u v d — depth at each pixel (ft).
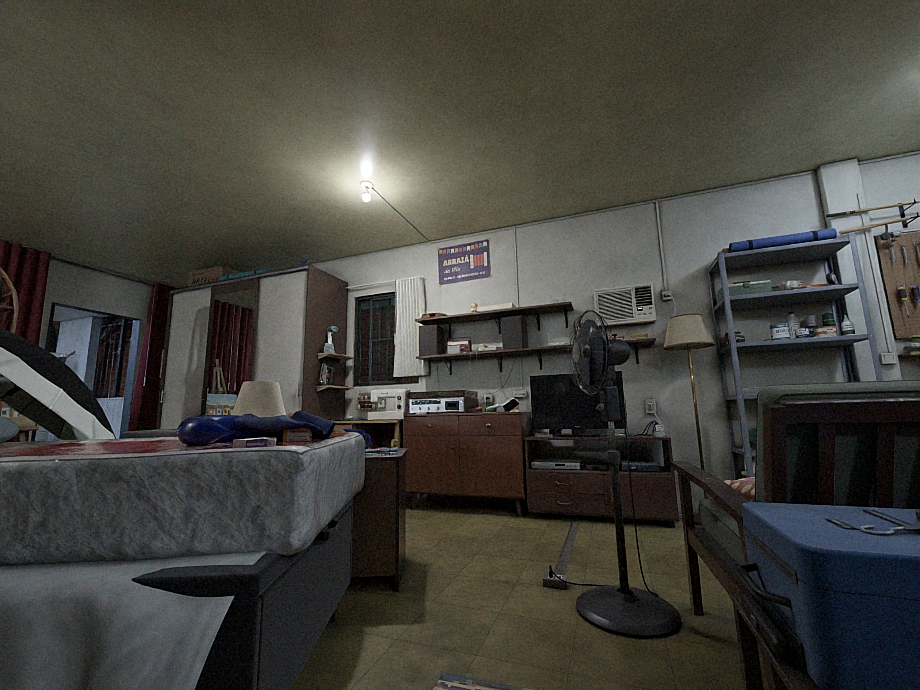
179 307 14.808
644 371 10.714
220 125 8.035
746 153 9.293
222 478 3.219
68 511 3.026
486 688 3.782
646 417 10.534
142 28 6.011
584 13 5.933
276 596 3.005
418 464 10.944
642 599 5.167
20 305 12.966
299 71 6.820
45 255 13.550
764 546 2.503
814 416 3.176
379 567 5.958
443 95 7.403
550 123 8.184
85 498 3.052
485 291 12.675
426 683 3.889
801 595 2.047
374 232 12.888
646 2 5.792
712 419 10.005
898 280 9.072
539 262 12.189
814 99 7.699
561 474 9.605
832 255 9.580
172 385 14.321
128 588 2.632
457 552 7.533
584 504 9.330
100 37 6.137
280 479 3.229
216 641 2.644
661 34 6.293
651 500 8.862
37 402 7.860
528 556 7.242
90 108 7.524
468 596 5.715
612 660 4.181
